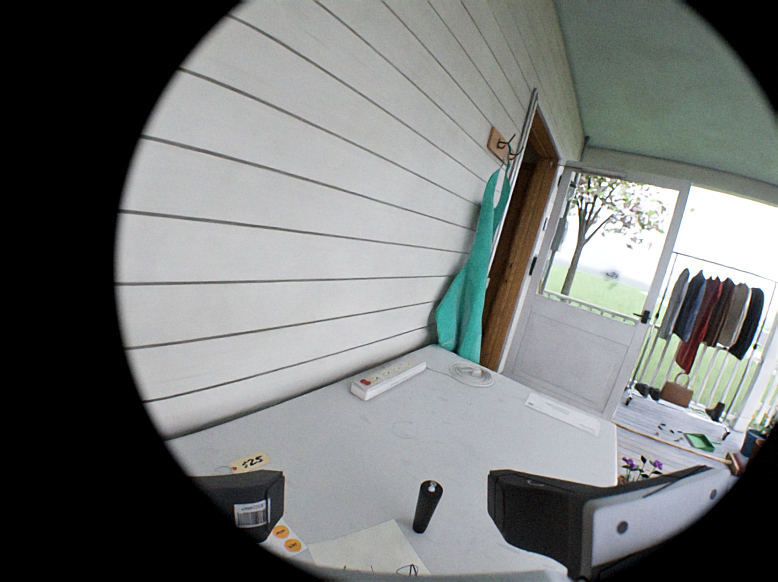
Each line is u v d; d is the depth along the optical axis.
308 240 0.667
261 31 0.438
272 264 0.605
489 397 0.959
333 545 0.378
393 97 0.754
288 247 0.627
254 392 0.640
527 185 2.936
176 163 0.401
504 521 0.096
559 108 2.071
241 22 0.401
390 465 0.578
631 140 2.896
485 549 0.439
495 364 2.653
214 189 0.466
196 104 0.397
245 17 0.402
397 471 0.567
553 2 1.454
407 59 0.750
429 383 0.948
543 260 2.471
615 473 0.710
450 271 1.330
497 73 1.176
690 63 1.547
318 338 0.774
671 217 2.061
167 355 0.456
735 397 2.547
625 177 2.201
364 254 0.836
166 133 0.372
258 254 0.572
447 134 1.010
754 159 2.311
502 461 0.674
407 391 0.869
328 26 0.539
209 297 0.506
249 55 0.439
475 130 1.162
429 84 0.855
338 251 0.753
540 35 1.431
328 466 0.529
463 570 0.392
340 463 0.545
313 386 0.803
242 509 0.075
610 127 2.767
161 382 0.450
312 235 0.672
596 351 2.271
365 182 0.763
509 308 2.607
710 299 2.583
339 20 0.554
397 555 0.393
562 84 1.980
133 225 0.366
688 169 2.961
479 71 1.059
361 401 0.762
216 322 0.529
